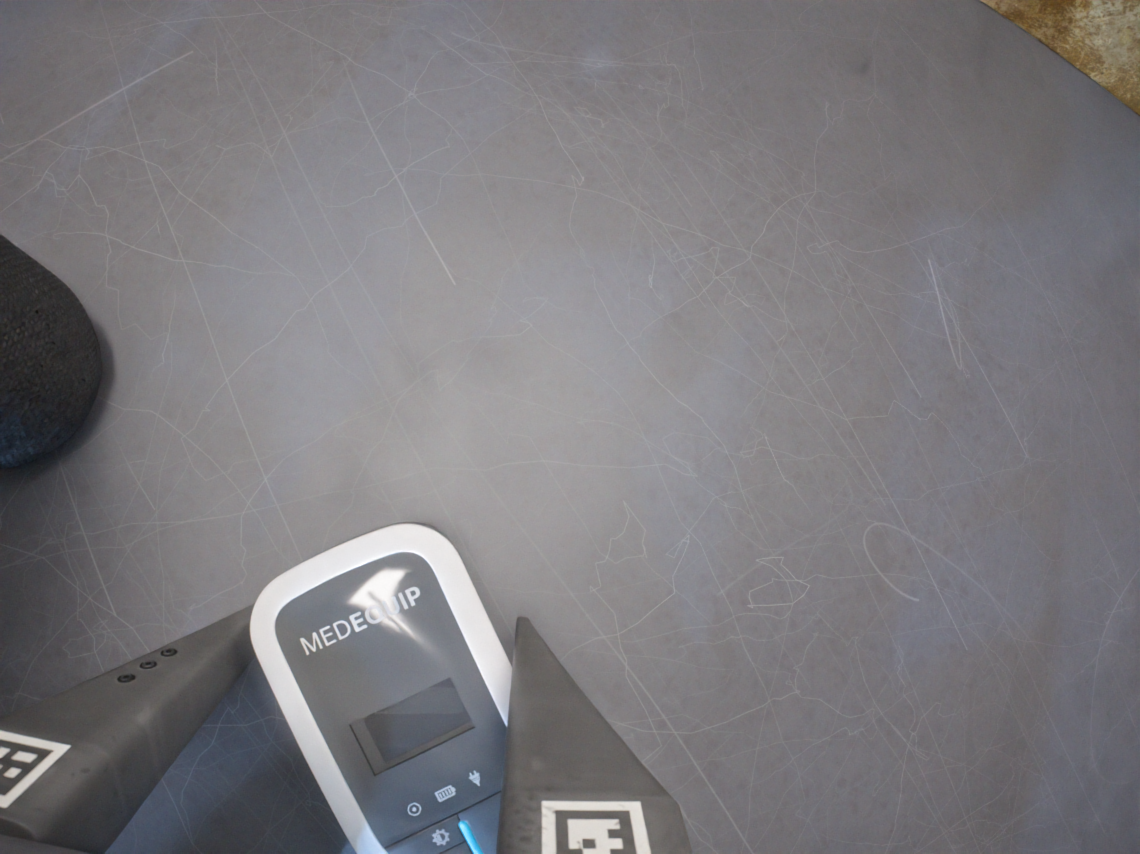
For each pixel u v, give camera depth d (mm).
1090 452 299
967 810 247
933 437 275
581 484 236
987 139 324
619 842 94
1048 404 297
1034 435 290
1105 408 308
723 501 247
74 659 188
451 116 252
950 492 272
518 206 251
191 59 233
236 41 239
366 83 247
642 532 238
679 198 268
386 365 229
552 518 232
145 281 215
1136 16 316
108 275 212
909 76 318
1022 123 336
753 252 271
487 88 258
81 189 215
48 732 100
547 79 265
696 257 264
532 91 263
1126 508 300
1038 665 268
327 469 218
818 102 297
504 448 233
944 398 280
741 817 226
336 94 244
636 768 114
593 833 95
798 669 242
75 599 191
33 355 156
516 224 249
